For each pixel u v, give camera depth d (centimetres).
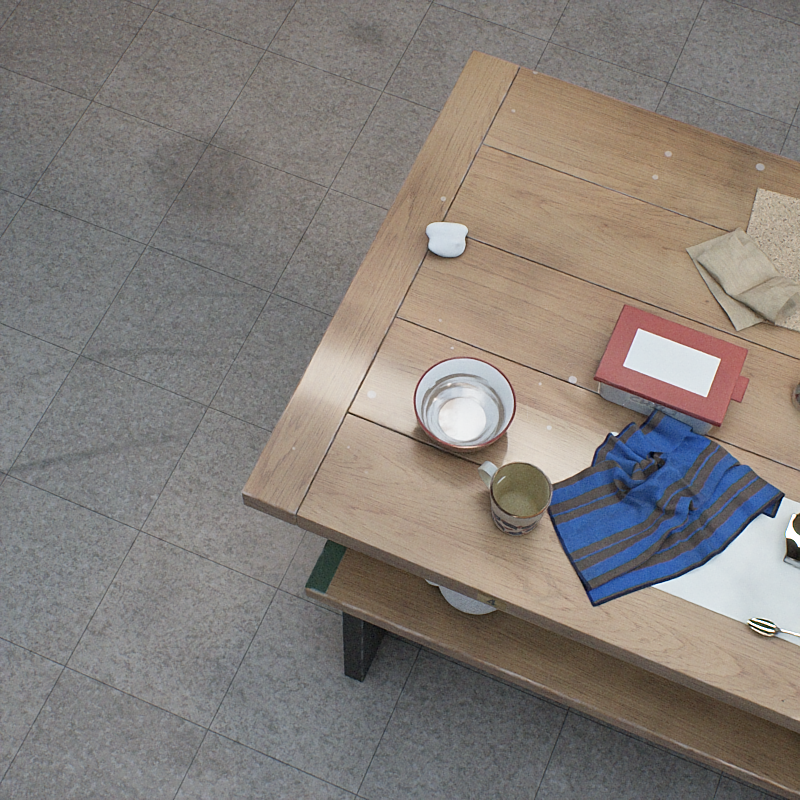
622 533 212.9
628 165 244.2
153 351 312.5
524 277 233.5
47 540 292.1
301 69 348.9
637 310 222.3
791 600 209.2
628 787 272.2
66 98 343.2
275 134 339.9
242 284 320.8
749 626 207.4
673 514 213.2
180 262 323.0
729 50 354.8
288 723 276.2
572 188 241.7
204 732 275.0
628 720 232.3
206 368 310.9
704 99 347.6
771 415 223.1
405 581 242.2
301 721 276.4
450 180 241.9
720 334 229.5
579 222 238.6
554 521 213.9
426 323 229.1
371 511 214.2
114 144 337.4
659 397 215.5
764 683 203.6
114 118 340.9
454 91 250.5
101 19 354.6
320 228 328.1
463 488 216.2
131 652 281.8
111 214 328.5
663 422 217.5
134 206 329.6
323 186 333.4
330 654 282.6
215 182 333.2
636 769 273.8
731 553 212.3
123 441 302.5
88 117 340.8
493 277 233.3
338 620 285.8
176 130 339.7
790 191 242.5
